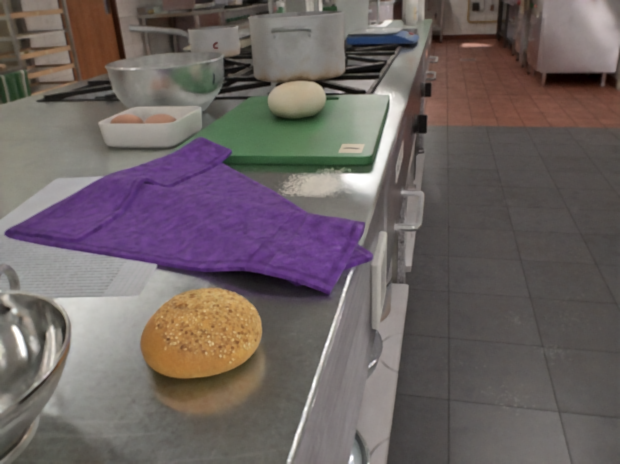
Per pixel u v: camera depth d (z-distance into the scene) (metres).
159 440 0.277
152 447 0.273
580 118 4.353
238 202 0.516
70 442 0.279
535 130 4.085
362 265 0.499
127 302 0.404
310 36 1.148
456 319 1.893
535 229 2.516
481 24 10.060
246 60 1.966
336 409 0.395
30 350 0.312
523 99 5.106
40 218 0.539
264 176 0.655
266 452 0.267
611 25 5.225
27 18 4.582
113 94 1.201
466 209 2.774
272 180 0.640
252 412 0.293
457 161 3.496
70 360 0.343
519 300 1.979
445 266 2.243
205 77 0.931
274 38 1.157
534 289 2.042
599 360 1.648
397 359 1.435
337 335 0.368
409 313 1.943
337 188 0.603
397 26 2.634
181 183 0.634
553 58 5.476
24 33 4.340
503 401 1.515
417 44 1.870
